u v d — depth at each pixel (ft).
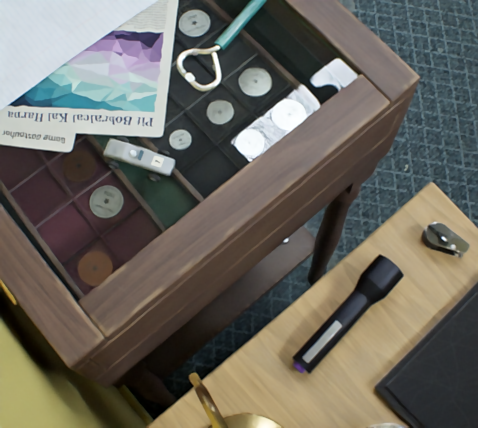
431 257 2.767
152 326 2.658
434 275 2.746
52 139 2.580
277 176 2.509
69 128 2.589
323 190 2.911
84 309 2.372
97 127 2.592
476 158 5.723
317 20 2.697
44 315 2.364
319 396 2.612
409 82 2.619
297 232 4.657
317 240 4.456
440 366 2.589
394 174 5.681
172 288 2.450
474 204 5.606
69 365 2.316
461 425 2.524
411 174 5.681
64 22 2.719
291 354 2.658
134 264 2.417
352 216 5.578
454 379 2.575
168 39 2.701
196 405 2.603
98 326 2.355
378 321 2.694
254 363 2.649
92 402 3.150
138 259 2.422
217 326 4.476
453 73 5.953
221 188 2.497
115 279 2.401
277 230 2.878
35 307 2.372
